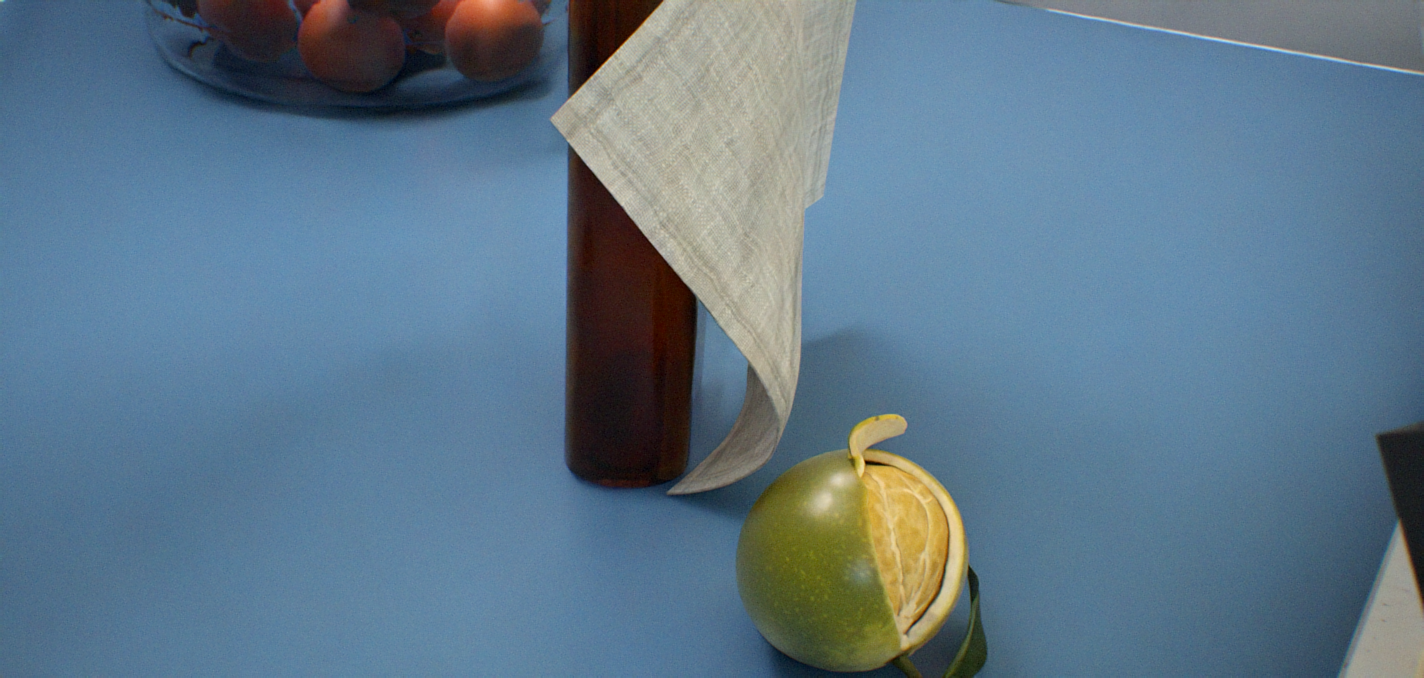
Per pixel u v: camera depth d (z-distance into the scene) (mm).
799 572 383
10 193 677
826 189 742
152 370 544
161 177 704
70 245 633
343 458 498
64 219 656
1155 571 468
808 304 624
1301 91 930
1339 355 609
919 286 646
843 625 384
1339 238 720
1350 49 990
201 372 544
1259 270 681
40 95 792
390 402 533
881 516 387
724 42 430
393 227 669
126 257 626
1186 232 717
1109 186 767
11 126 750
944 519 399
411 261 639
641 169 418
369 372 551
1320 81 951
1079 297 645
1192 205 749
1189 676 424
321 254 640
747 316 437
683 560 458
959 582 397
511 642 419
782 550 387
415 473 493
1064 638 435
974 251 683
